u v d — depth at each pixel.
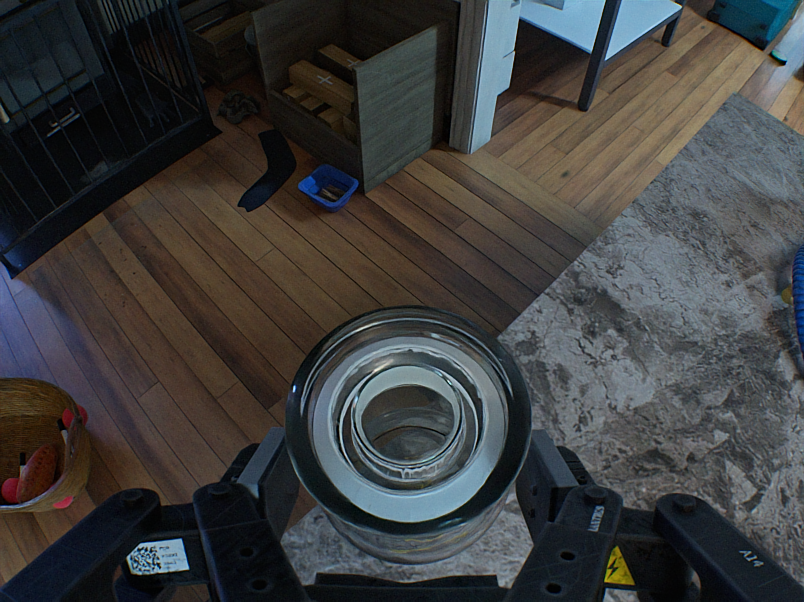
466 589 0.080
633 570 0.098
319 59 1.725
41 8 1.127
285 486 0.135
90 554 0.081
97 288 1.483
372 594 0.079
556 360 0.371
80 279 1.502
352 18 1.693
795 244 0.427
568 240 1.554
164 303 1.452
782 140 0.509
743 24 2.241
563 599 0.068
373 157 1.558
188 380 1.326
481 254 1.528
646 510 0.106
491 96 1.606
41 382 1.144
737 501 0.310
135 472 1.193
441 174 1.701
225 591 0.070
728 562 0.077
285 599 0.069
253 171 1.724
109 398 1.296
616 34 1.793
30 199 1.694
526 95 1.932
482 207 1.624
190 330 1.404
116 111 1.792
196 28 2.127
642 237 0.430
